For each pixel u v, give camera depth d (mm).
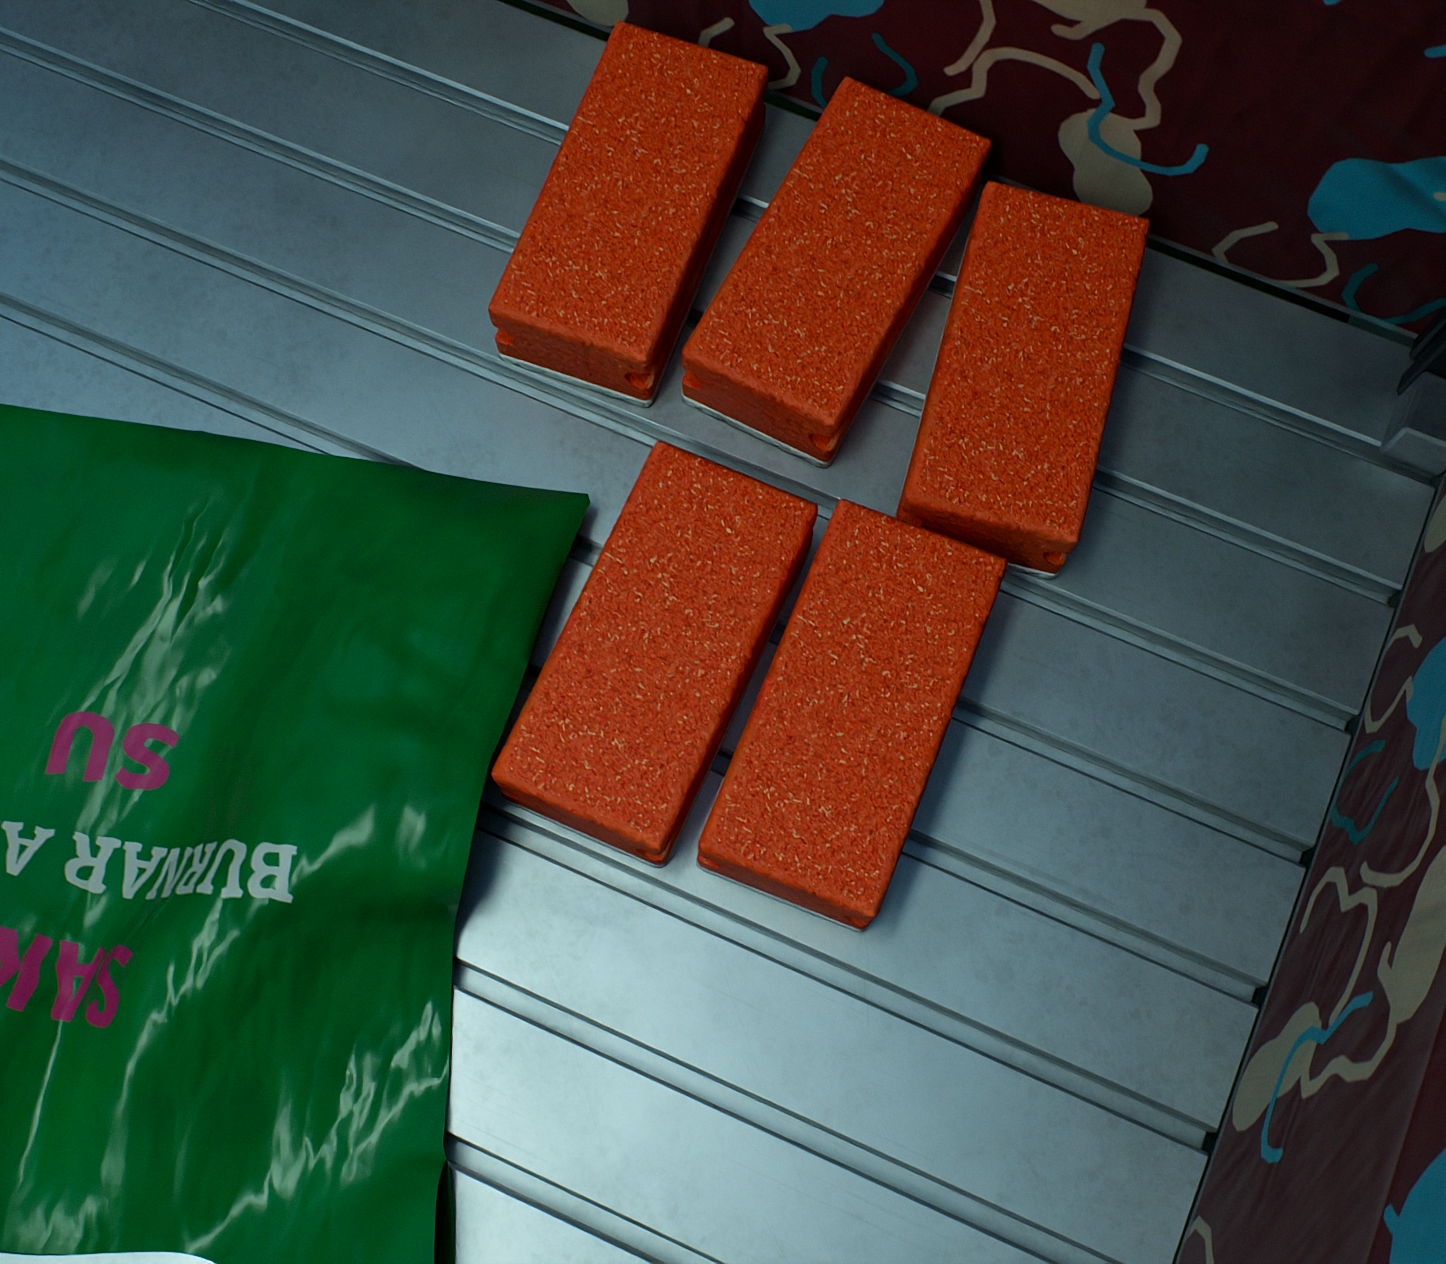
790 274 653
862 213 661
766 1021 609
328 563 643
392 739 593
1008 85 657
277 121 725
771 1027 609
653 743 595
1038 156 690
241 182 716
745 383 640
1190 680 650
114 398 685
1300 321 698
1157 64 611
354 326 695
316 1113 594
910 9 641
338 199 714
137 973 583
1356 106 588
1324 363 692
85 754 633
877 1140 597
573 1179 592
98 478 664
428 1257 561
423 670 609
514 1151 595
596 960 616
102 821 628
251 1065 591
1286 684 650
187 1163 582
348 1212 582
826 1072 604
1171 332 696
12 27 740
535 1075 603
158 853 623
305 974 592
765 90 692
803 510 622
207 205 712
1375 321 695
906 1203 590
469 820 583
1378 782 591
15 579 655
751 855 583
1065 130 668
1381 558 665
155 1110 580
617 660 604
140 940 592
